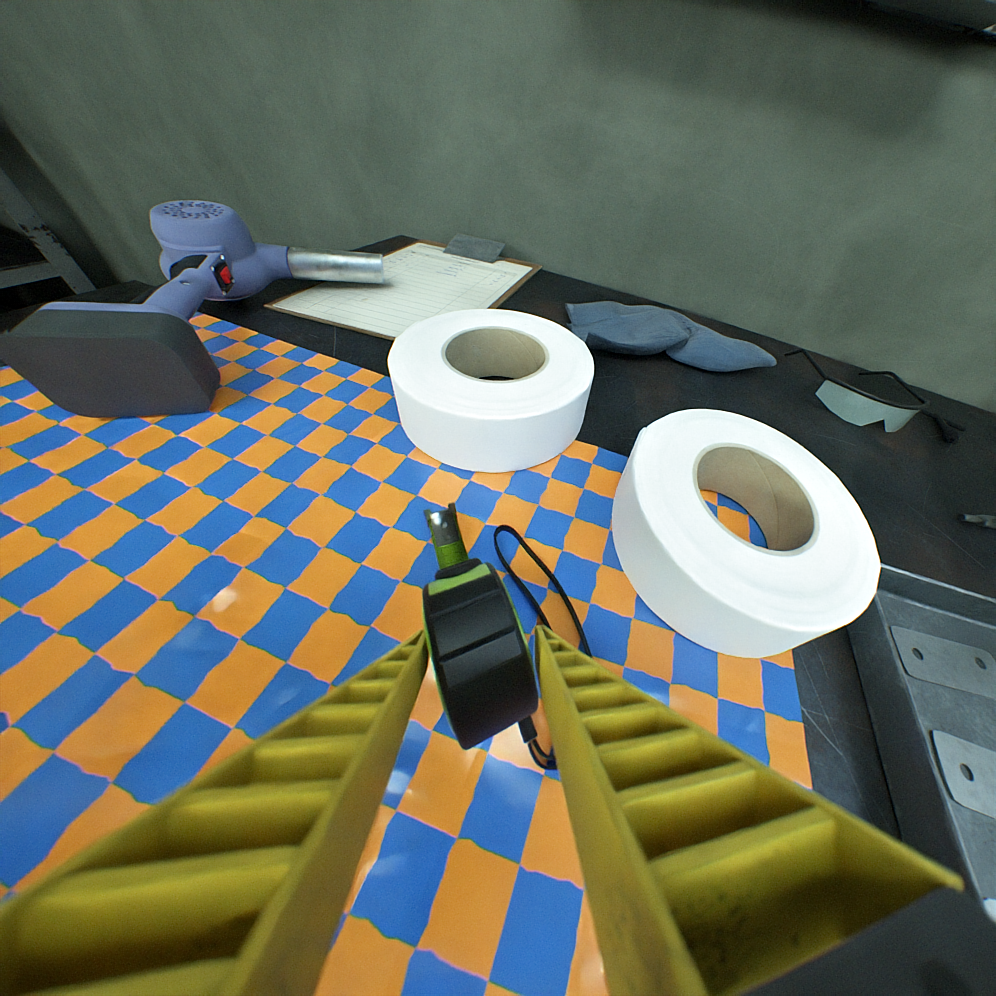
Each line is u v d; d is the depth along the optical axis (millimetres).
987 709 171
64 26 548
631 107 442
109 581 145
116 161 714
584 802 59
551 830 118
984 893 117
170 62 546
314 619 153
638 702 82
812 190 445
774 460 223
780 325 574
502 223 591
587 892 53
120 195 777
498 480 237
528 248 608
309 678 137
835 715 162
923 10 304
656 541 165
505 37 425
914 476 330
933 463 355
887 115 377
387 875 102
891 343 538
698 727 68
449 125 510
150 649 128
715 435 230
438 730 134
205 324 303
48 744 103
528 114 477
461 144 524
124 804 101
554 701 91
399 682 84
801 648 186
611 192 516
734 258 529
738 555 164
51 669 119
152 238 844
